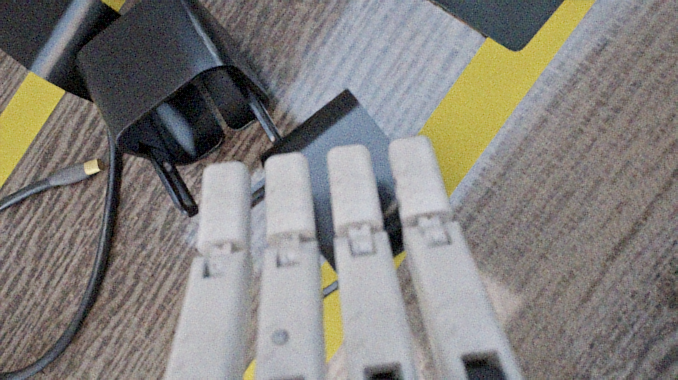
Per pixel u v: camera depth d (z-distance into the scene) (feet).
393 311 0.321
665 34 0.734
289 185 0.421
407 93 0.824
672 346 0.684
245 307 0.366
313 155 0.593
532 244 0.745
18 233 0.994
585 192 0.735
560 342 0.720
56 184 0.957
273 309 0.335
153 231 0.916
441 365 0.296
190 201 0.784
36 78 1.030
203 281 0.365
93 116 0.983
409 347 0.300
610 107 0.741
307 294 0.342
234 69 0.692
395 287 0.339
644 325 0.696
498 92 0.785
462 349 0.292
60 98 1.008
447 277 0.338
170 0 0.687
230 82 0.901
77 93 0.771
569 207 0.738
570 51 0.765
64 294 0.949
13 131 1.029
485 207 0.769
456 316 0.311
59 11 0.723
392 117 0.825
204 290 0.358
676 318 0.687
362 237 0.390
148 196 0.928
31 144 1.013
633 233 0.713
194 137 0.905
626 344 0.699
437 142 0.800
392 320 0.315
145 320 0.898
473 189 0.777
